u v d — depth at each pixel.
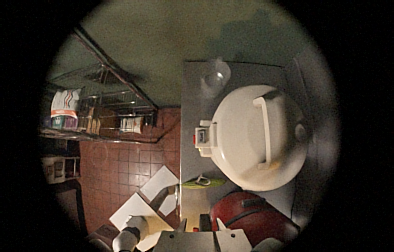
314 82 0.379
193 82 0.570
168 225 0.611
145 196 1.284
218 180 0.459
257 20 0.335
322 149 0.351
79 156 1.422
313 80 0.383
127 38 0.429
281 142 0.237
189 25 0.391
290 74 0.513
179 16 0.350
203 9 0.320
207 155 0.333
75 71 0.554
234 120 0.259
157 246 0.102
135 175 1.335
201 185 0.452
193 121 0.536
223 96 0.548
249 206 0.305
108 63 0.545
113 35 0.398
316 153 0.377
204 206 0.469
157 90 0.968
